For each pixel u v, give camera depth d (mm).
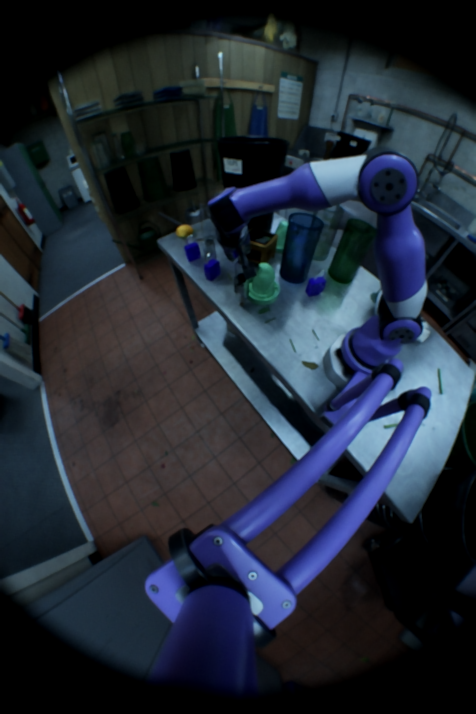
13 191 1590
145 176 1225
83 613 257
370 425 410
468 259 1387
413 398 152
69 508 871
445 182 1143
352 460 391
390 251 187
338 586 740
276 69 1014
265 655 514
